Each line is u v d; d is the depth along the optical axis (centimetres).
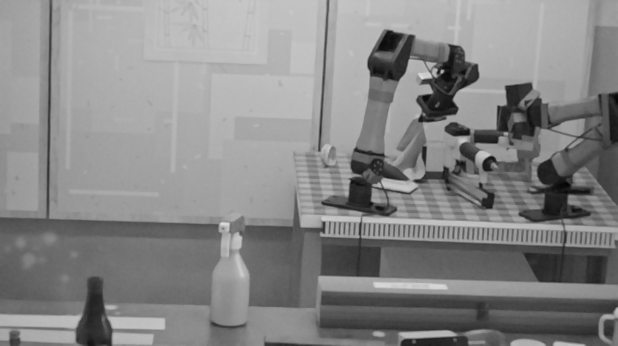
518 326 308.1
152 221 485.4
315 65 476.7
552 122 412.6
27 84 472.1
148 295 497.0
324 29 474.2
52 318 302.0
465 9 475.5
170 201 484.2
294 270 474.2
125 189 482.3
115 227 490.8
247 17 471.4
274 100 478.5
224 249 297.8
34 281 493.3
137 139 478.6
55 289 494.5
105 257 493.0
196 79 475.3
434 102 435.7
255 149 481.9
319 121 481.3
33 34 468.5
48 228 489.4
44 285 493.9
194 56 473.3
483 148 486.8
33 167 478.6
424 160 446.6
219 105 477.7
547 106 413.9
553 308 307.6
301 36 474.2
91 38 470.0
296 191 439.7
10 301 310.0
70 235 490.4
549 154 488.7
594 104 401.8
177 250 494.0
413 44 414.1
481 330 296.4
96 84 473.6
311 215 408.0
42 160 478.3
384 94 410.3
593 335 309.4
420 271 435.3
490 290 308.9
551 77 482.6
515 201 430.8
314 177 443.5
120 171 480.8
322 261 498.2
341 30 474.5
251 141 481.2
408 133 449.1
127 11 468.7
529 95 421.0
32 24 467.8
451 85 430.4
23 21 467.4
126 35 470.5
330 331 303.7
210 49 473.1
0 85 471.4
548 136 487.2
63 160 478.7
